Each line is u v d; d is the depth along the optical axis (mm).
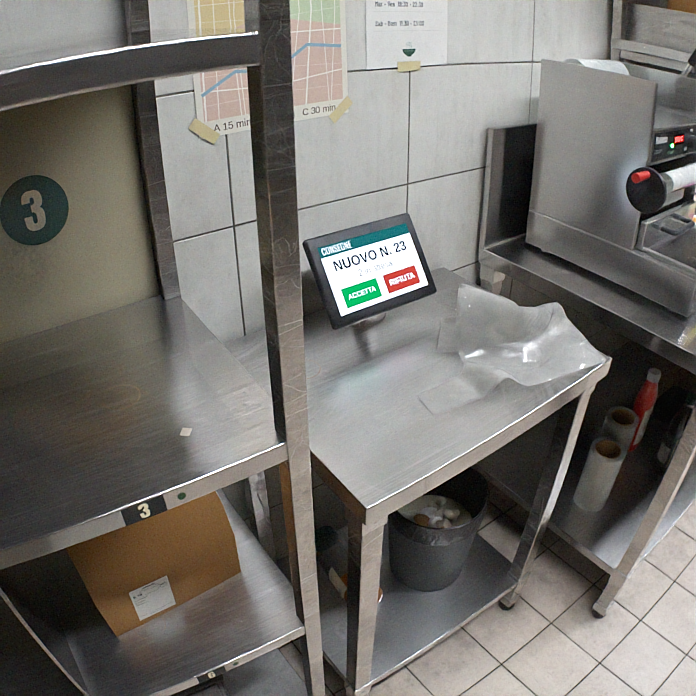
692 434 1003
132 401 720
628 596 1381
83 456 625
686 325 1053
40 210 803
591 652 1238
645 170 1029
